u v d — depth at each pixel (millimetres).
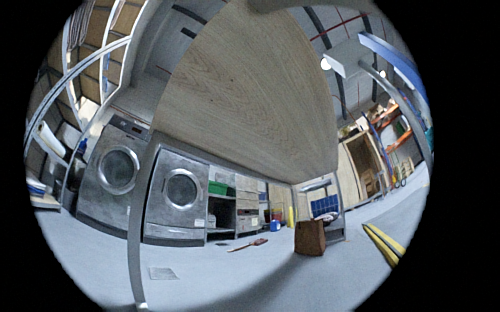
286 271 473
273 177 1051
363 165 2532
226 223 2127
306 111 384
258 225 2312
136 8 334
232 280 456
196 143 588
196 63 261
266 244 1346
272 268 576
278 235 1846
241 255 979
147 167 408
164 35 1829
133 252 213
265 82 307
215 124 470
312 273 325
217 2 1256
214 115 429
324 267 325
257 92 340
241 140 560
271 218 2980
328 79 2606
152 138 468
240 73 289
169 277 376
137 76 1979
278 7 74
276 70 270
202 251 1067
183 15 1461
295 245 810
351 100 2961
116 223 702
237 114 423
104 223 596
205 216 1524
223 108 400
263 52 230
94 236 347
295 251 776
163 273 400
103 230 544
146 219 982
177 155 1634
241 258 886
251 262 762
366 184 1823
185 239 1181
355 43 194
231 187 2389
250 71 282
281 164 797
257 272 550
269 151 643
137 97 2261
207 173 1875
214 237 1988
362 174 2130
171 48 2199
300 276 348
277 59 242
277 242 1357
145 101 2407
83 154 766
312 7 898
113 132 1041
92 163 727
